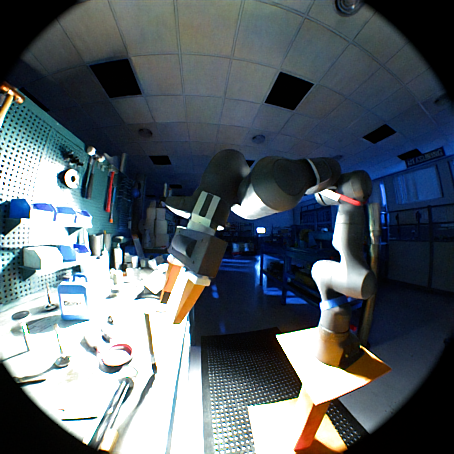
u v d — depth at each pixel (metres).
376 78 0.938
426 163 2.081
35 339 0.184
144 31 0.760
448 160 1.538
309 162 0.228
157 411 0.136
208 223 0.252
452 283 0.877
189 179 5.184
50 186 0.450
